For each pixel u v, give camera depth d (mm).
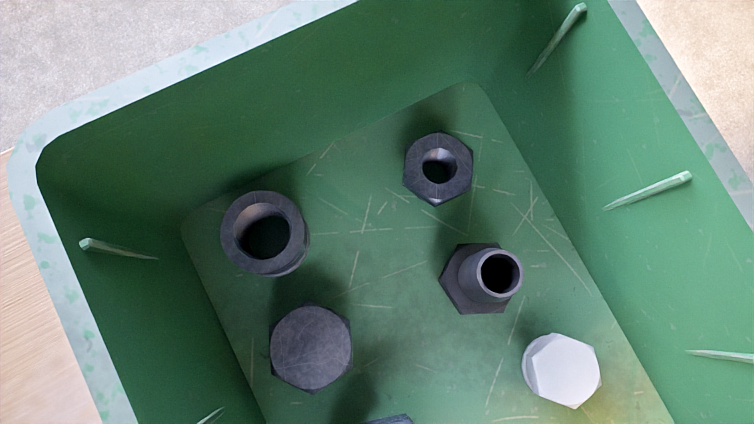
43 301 328
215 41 212
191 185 303
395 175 345
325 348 297
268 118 273
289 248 295
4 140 541
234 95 238
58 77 554
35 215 198
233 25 570
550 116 298
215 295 328
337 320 300
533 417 322
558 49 264
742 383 251
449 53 308
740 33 588
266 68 230
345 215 339
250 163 315
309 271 333
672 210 241
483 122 353
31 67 555
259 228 336
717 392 271
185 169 281
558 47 264
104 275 215
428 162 344
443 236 339
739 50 584
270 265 293
